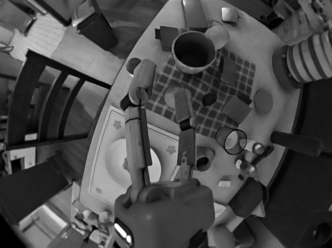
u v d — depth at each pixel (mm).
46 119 287
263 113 312
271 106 315
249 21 341
